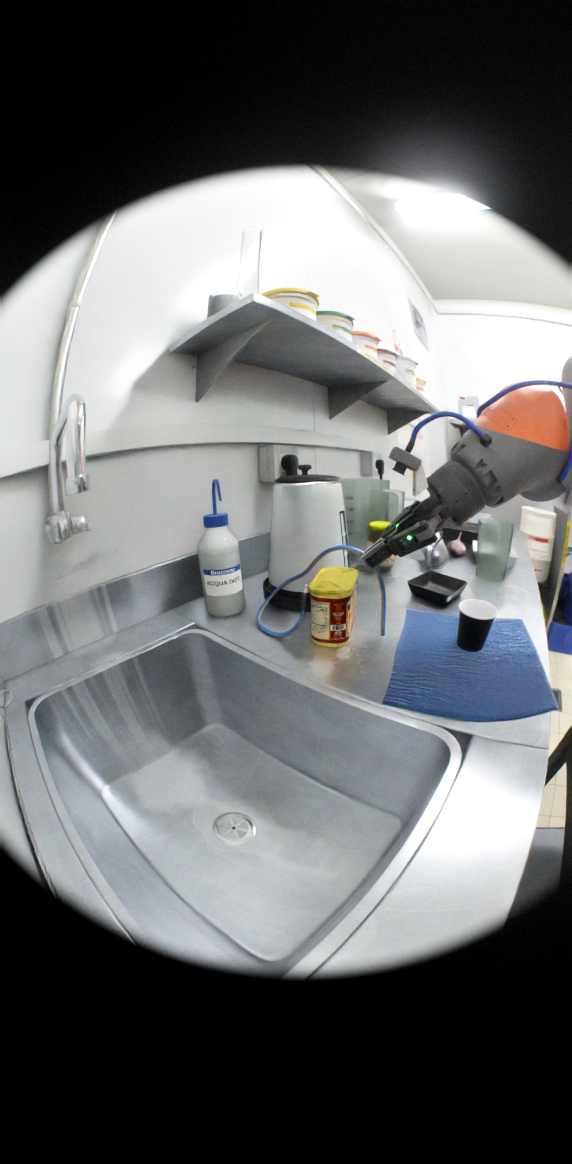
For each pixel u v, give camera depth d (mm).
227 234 335
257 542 692
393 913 76
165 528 517
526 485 285
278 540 521
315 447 823
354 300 829
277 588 527
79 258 146
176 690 458
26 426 249
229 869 231
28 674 292
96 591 407
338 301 754
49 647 337
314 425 801
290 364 582
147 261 255
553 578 1664
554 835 295
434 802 170
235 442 580
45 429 280
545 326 1152
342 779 362
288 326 373
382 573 689
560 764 339
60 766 206
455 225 549
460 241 694
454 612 487
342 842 284
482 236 555
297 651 409
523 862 78
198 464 544
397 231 778
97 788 304
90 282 201
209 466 566
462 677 322
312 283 630
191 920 111
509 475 273
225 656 434
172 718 455
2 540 261
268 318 337
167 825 290
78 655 368
